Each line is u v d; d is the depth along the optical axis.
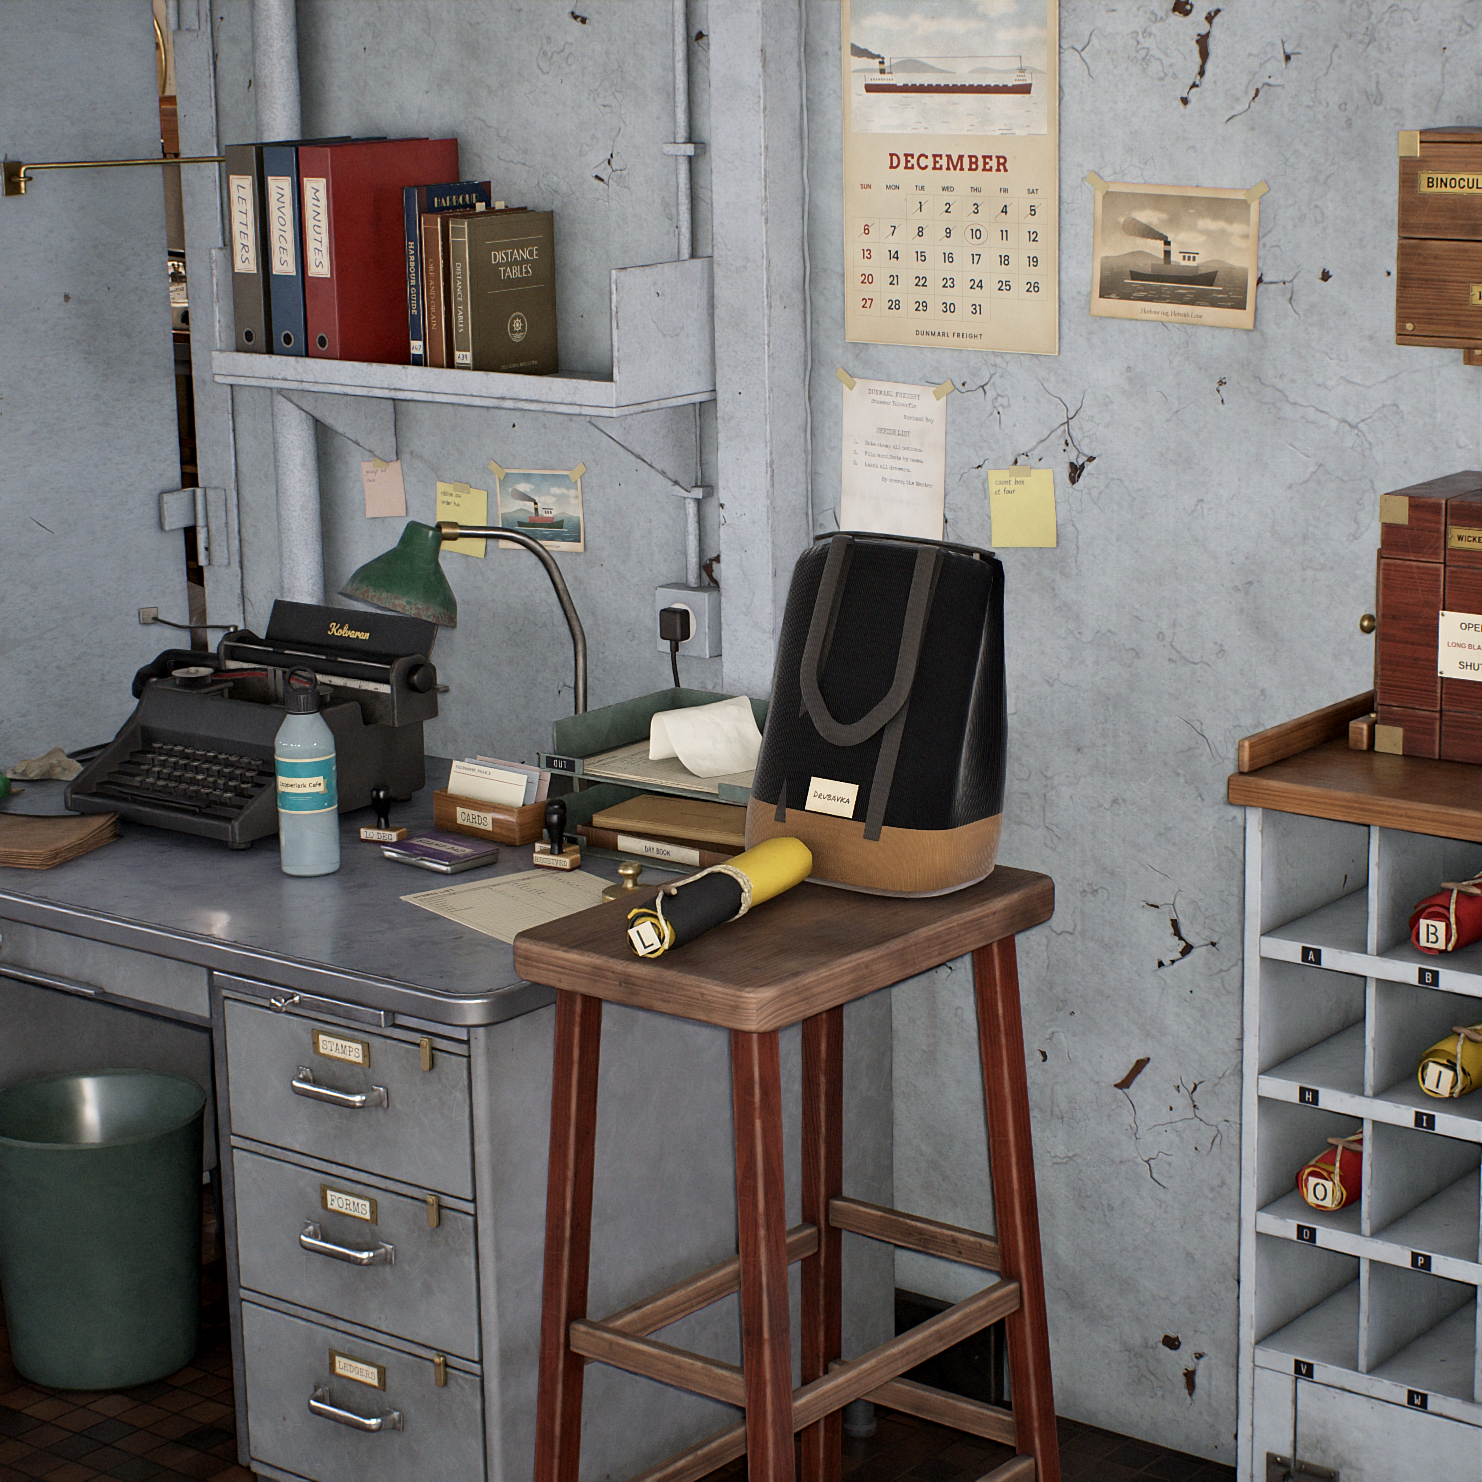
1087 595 3.861
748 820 3.513
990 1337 4.127
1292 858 3.396
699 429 4.166
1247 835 3.348
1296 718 3.407
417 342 4.195
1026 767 3.960
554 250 4.262
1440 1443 3.343
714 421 4.154
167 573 4.727
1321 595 3.672
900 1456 4.013
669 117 4.107
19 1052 4.387
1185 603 3.781
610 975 3.208
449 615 3.963
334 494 4.592
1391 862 3.288
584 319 4.253
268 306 4.276
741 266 3.980
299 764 3.784
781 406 4.017
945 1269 4.183
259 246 4.252
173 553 4.731
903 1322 4.209
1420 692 3.364
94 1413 4.179
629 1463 3.676
